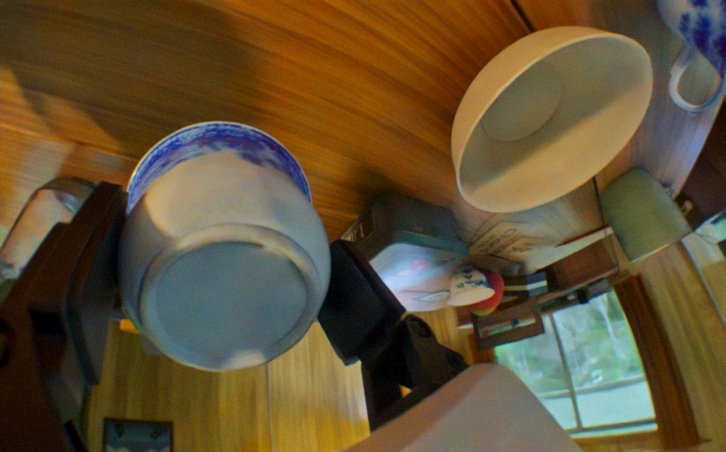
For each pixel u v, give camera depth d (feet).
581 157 0.403
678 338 2.798
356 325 0.251
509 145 0.467
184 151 0.214
